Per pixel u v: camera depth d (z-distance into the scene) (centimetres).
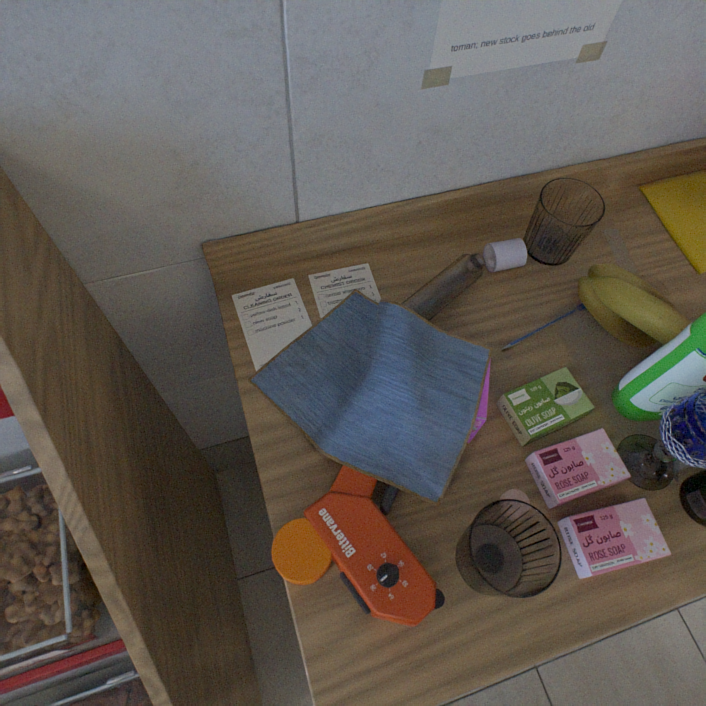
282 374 64.2
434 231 76.8
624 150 77.8
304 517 54.7
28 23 40.5
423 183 70.0
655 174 82.8
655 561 56.7
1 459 53.7
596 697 123.4
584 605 54.3
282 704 119.5
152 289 71.1
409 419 55.7
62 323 54.3
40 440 44.1
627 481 60.7
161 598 63.6
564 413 60.8
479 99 60.8
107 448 58.1
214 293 76.1
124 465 62.7
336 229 69.9
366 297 69.5
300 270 72.2
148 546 63.8
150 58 45.5
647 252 77.2
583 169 76.0
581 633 53.0
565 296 72.6
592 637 52.9
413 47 52.4
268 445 60.4
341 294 70.6
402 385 55.7
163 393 96.3
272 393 63.1
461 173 70.7
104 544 50.0
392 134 61.1
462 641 52.1
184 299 75.1
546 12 53.7
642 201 82.0
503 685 123.6
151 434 80.5
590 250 76.8
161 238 63.8
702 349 50.1
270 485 58.3
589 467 57.9
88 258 62.8
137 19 42.6
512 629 52.8
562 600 54.4
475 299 71.5
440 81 56.9
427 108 59.5
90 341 62.1
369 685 49.9
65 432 47.7
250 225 66.7
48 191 53.4
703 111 75.8
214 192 60.3
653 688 124.9
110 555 50.8
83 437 51.8
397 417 56.0
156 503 72.8
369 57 51.9
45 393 45.5
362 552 51.9
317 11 46.5
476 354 58.6
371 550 52.0
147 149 52.9
